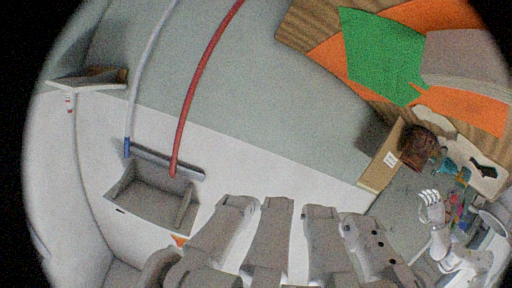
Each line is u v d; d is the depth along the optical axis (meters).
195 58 0.366
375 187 0.593
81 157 0.325
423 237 0.448
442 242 0.211
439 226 0.250
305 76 0.469
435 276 1.678
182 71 0.375
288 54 0.422
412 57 0.139
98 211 0.491
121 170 0.455
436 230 0.254
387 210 0.744
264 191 0.651
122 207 0.333
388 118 0.526
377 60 0.230
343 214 0.069
